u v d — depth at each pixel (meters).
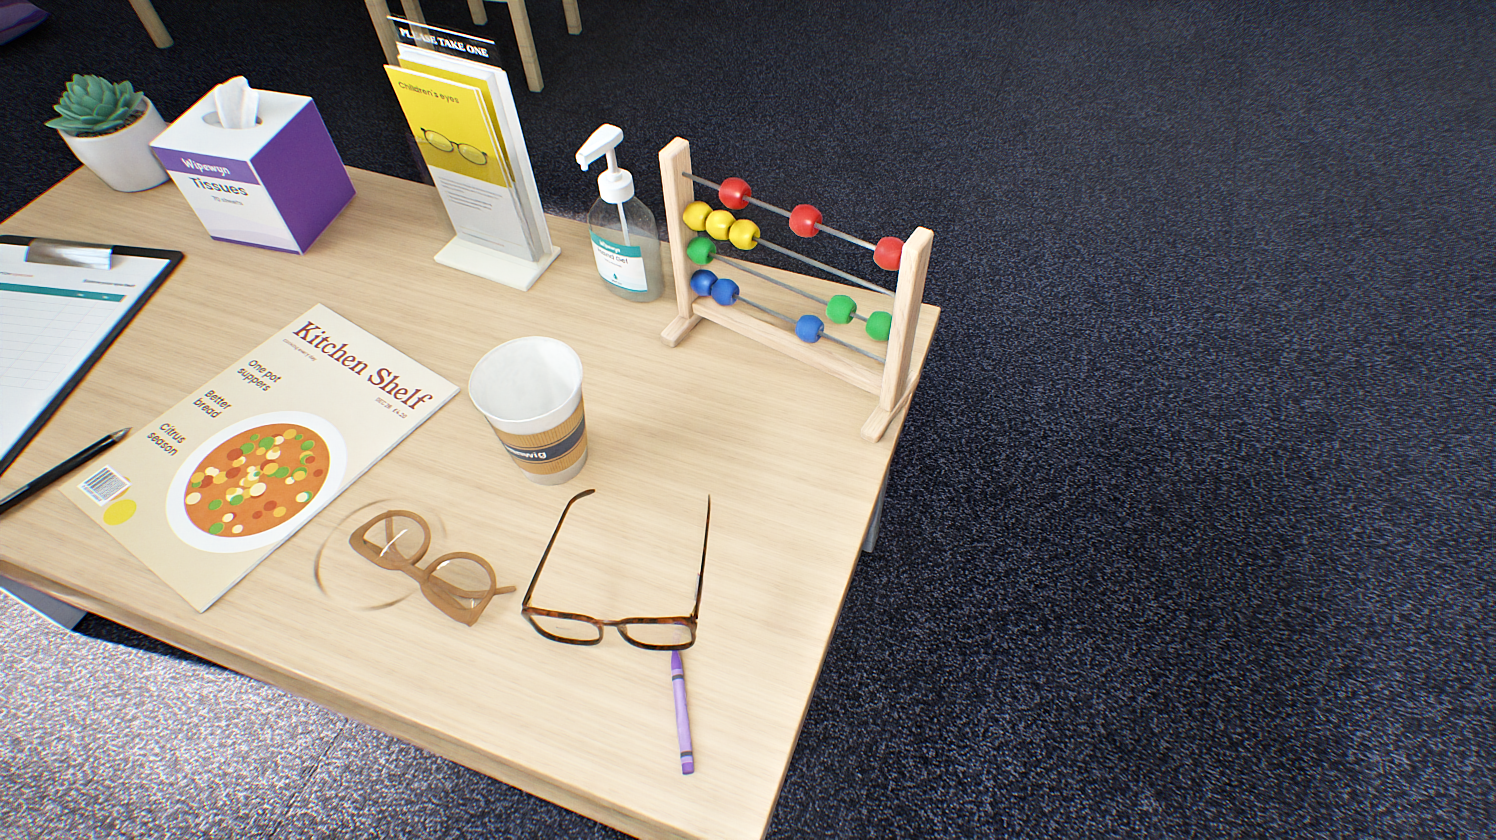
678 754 0.613
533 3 2.227
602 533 0.727
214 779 1.047
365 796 1.031
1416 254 1.570
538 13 2.194
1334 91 1.896
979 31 2.091
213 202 0.920
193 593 0.695
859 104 1.911
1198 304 1.505
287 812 1.022
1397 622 1.137
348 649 0.668
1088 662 1.112
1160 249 1.595
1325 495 1.260
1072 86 1.935
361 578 0.706
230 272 0.940
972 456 1.316
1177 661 1.111
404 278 0.928
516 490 0.756
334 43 2.122
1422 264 1.554
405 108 0.817
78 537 0.736
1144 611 1.154
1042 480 1.286
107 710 1.103
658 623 0.618
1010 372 1.419
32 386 0.836
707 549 0.715
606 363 0.846
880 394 0.782
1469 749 1.037
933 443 1.333
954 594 1.175
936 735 1.059
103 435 0.804
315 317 0.887
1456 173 1.711
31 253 0.948
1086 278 1.552
